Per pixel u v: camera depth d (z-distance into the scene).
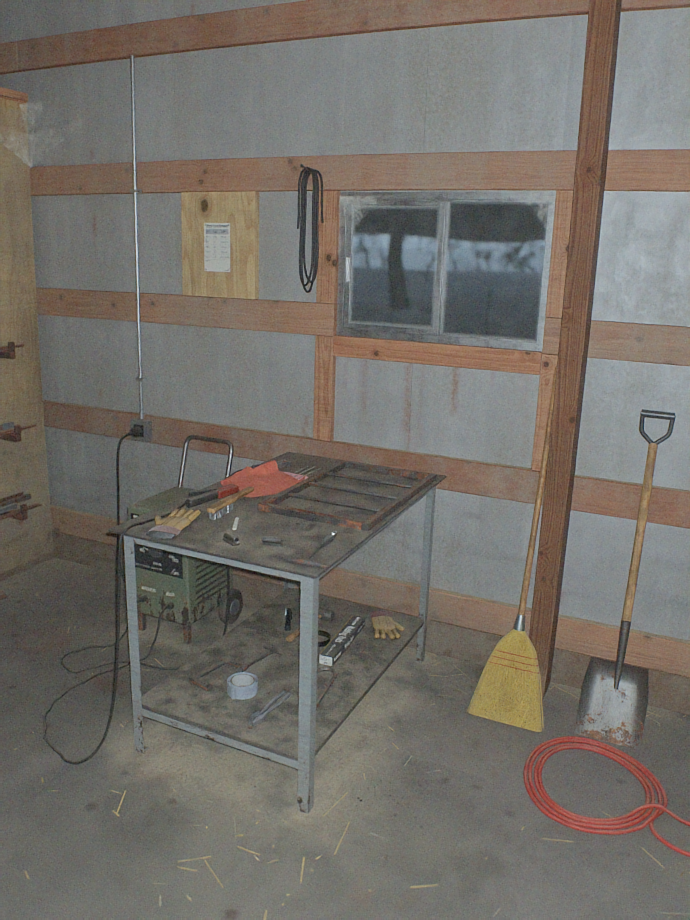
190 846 2.284
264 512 2.696
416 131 3.035
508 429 3.142
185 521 2.519
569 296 2.753
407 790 2.565
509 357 3.035
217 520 2.600
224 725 2.558
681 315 2.769
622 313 2.856
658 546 2.984
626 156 2.695
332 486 2.961
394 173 3.070
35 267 4.048
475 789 2.578
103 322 3.928
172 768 2.636
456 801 2.517
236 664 2.911
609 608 3.122
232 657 2.996
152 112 3.534
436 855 2.280
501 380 3.110
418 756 2.746
